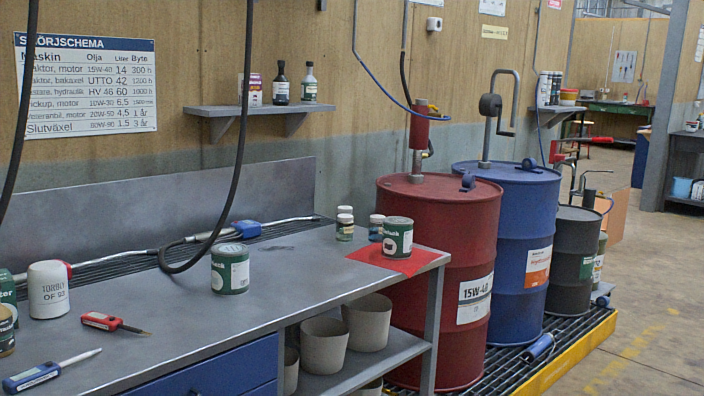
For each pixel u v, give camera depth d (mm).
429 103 3115
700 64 6989
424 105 2634
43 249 1766
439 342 2540
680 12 6221
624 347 3429
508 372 2809
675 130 6726
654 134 6552
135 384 1257
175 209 2074
